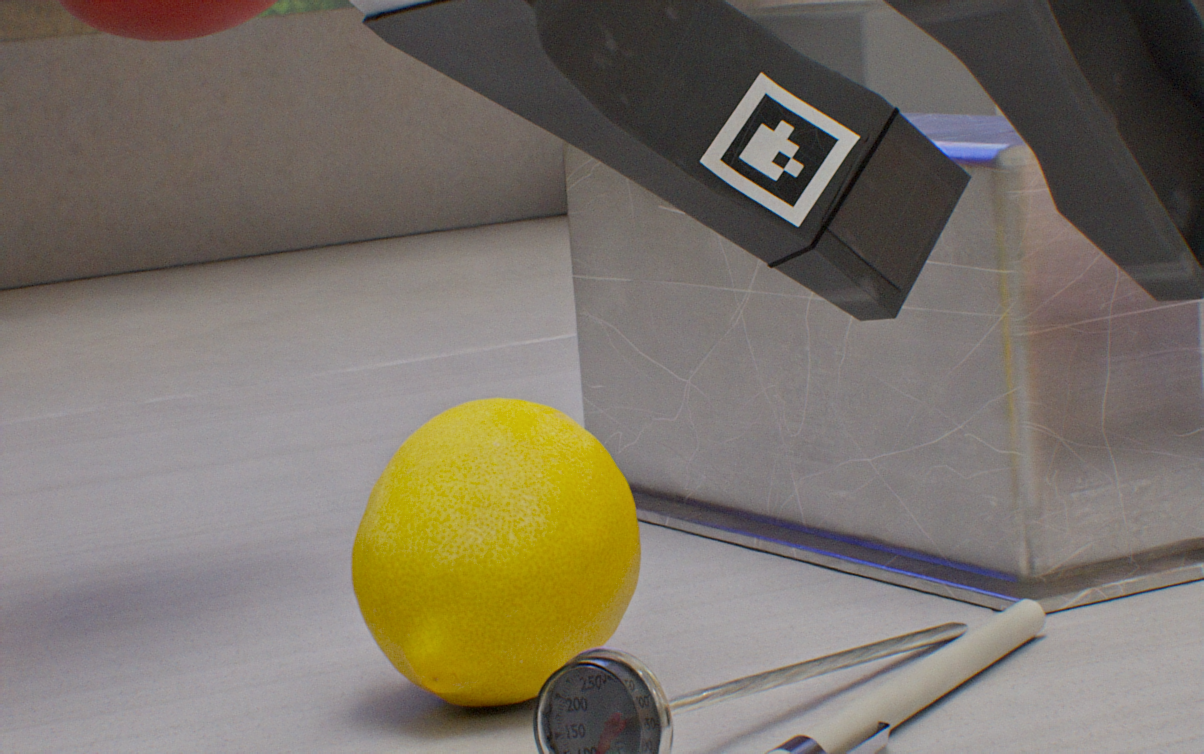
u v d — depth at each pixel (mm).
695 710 668
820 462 808
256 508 936
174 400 1162
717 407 848
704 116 459
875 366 781
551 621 661
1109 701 649
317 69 1645
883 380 779
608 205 883
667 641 731
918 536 775
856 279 461
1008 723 639
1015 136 749
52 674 746
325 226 1655
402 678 715
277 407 1126
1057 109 385
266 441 1055
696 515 854
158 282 1553
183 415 1125
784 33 1640
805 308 804
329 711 691
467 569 655
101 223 1593
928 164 469
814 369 805
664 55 458
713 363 846
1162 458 756
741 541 827
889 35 1613
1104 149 387
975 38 379
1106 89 404
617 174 876
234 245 1630
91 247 1591
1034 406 736
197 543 890
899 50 1619
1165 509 758
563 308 1336
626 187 873
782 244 462
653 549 834
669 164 457
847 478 799
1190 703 643
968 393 749
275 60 1632
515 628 658
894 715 634
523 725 666
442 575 656
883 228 464
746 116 461
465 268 1511
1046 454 739
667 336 865
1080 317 740
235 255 1631
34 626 799
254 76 1627
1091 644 697
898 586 769
